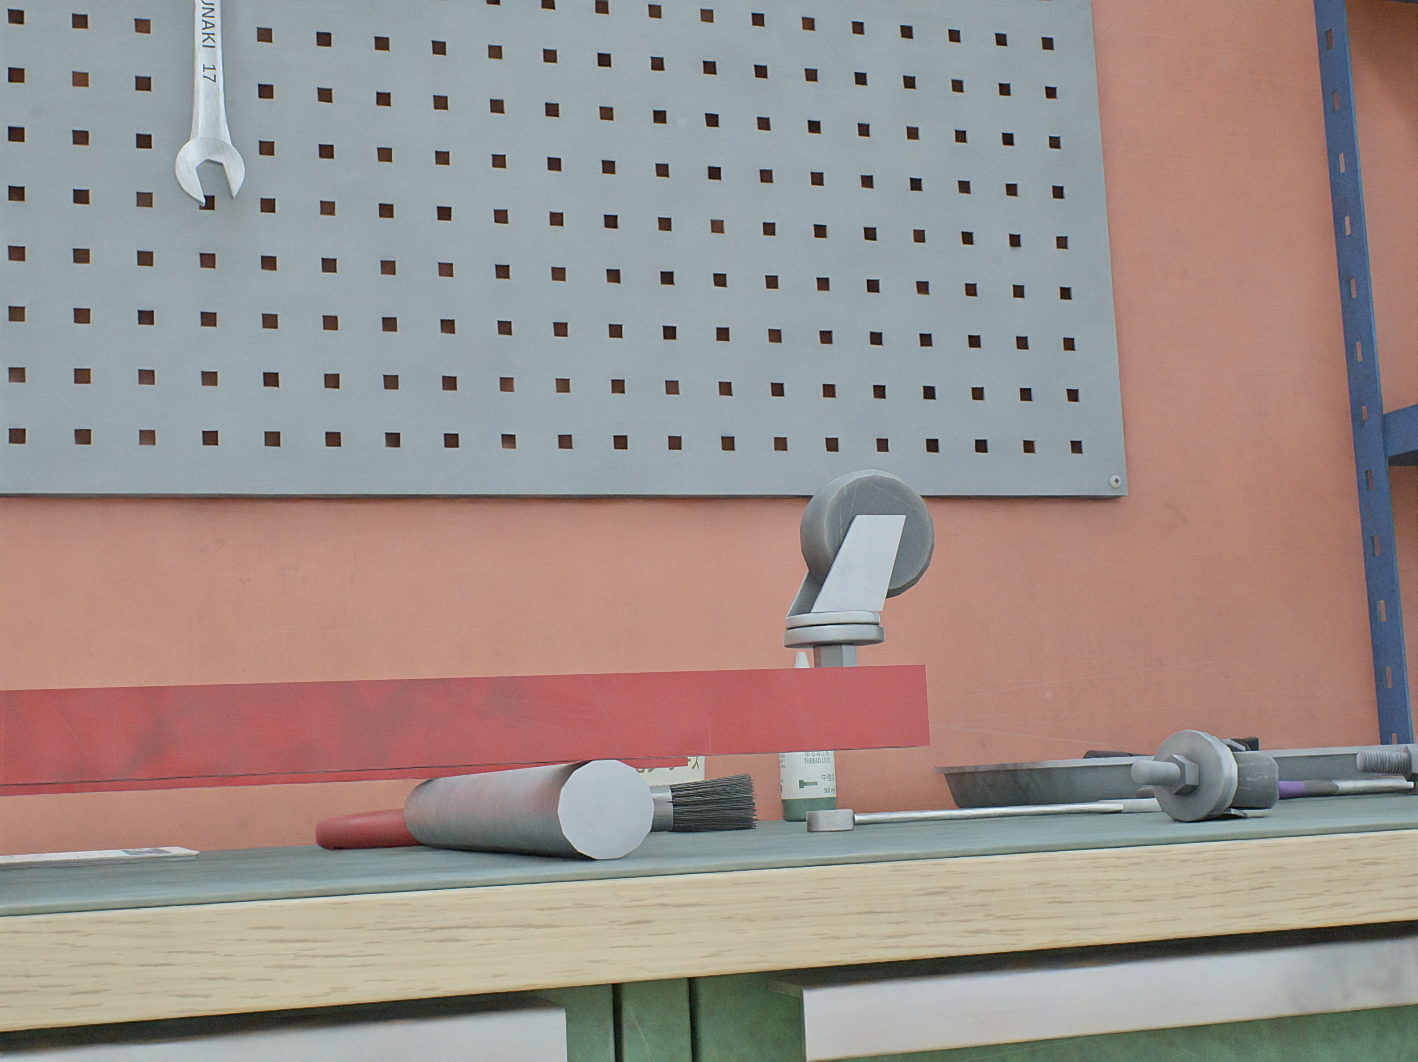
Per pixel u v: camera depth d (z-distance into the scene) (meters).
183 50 1.254
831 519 0.732
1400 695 1.460
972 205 1.417
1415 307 1.548
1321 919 0.671
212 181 1.249
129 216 1.229
